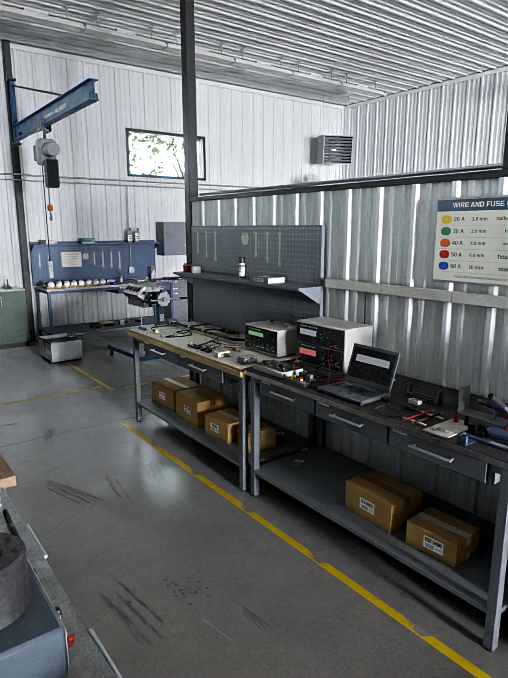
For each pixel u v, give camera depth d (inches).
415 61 347.14
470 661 88.84
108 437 184.24
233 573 111.59
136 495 144.23
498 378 112.22
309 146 456.44
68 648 46.14
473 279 112.87
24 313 321.57
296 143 447.15
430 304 123.63
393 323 132.93
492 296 108.70
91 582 108.84
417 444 97.32
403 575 110.83
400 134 429.41
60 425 195.55
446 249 117.10
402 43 312.83
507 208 105.19
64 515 134.25
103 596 104.69
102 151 351.75
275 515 134.06
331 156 446.08
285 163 444.04
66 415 205.98
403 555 104.63
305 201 152.52
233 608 101.32
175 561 115.64
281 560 115.91
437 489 128.52
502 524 85.73
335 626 96.69
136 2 255.07
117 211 364.35
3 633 41.03
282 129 436.41
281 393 127.87
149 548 120.35
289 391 125.31
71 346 285.84
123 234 369.09
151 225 381.32
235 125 408.97
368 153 457.28
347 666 87.87
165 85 370.21
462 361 118.83
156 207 381.33
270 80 389.25
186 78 193.44
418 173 125.66
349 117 468.57
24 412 209.44
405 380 126.84
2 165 317.69
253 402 137.80
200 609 101.07
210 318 198.35
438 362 123.86
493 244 108.40
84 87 220.06
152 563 114.97
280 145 437.56
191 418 173.81
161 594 105.23
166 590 106.39
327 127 465.01
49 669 41.40
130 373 265.35
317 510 122.54
